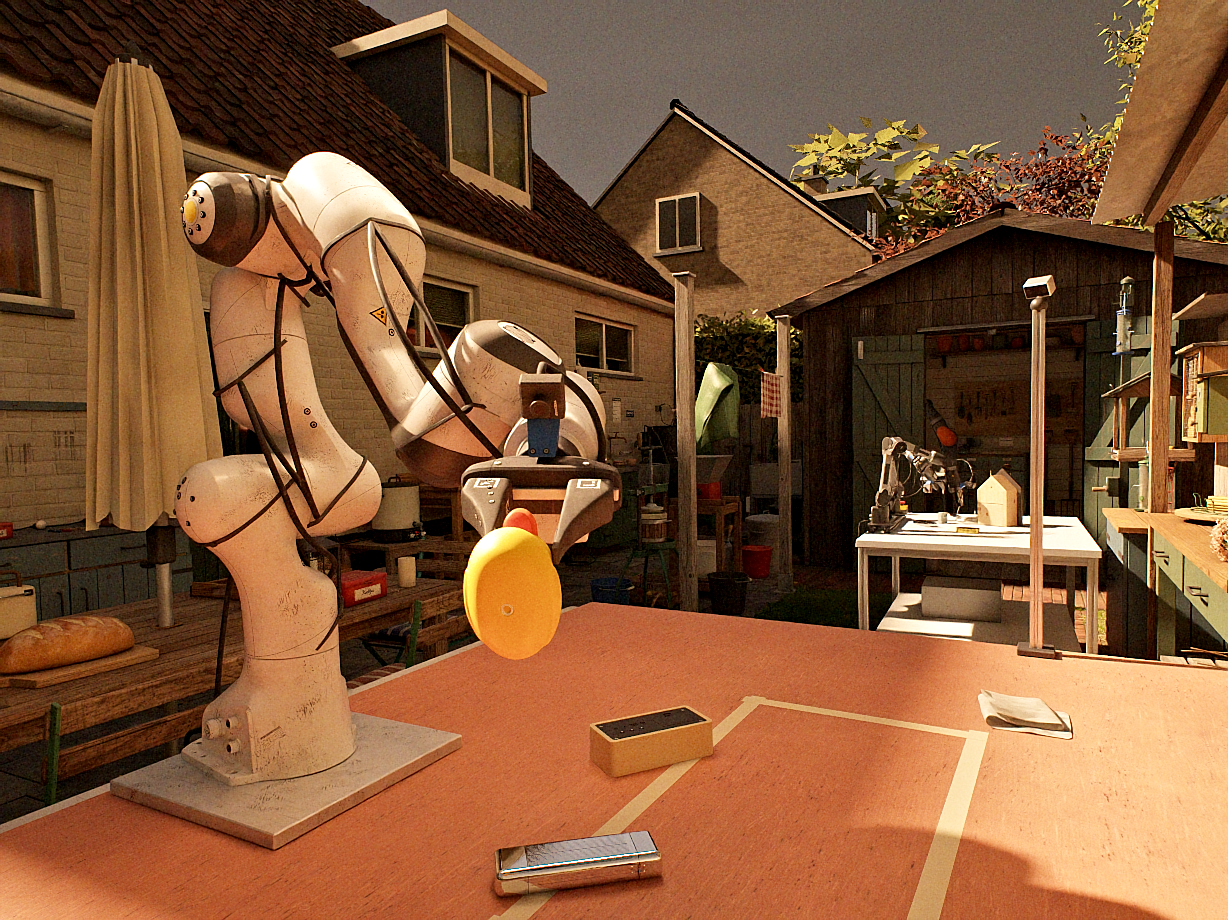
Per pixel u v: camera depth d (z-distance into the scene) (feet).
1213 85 6.840
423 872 2.545
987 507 13.872
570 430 2.325
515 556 1.619
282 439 3.321
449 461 2.555
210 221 2.885
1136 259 19.595
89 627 6.141
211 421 7.635
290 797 2.967
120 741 4.996
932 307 21.779
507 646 1.662
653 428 33.096
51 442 13.375
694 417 14.270
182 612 8.064
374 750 3.384
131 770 10.150
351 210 2.739
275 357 2.953
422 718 3.910
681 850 2.641
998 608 13.616
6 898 2.480
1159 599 10.822
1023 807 2.903
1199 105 7.402
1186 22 5.840
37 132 13.190
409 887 2.464
